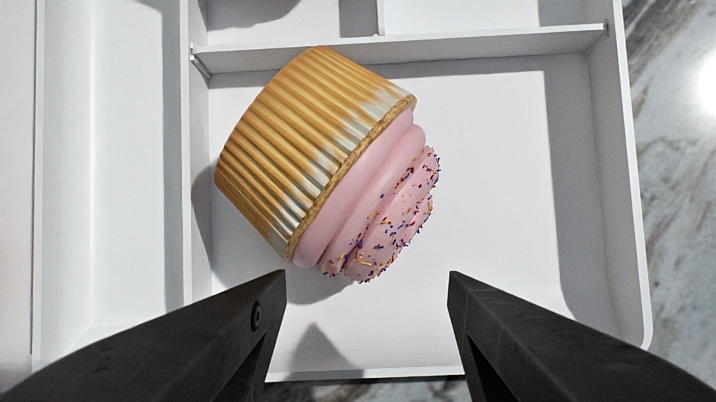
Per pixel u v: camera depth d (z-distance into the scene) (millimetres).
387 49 203
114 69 221
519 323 104
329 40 196
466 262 209
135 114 219
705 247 210
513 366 98
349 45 197
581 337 97
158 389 78
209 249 210
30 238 216
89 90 219
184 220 191
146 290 212
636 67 218
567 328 101
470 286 128
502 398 115
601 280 207
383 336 200
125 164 217
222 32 221
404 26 219
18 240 216
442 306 206
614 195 197
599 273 207
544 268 208
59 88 208
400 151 162
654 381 81
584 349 92
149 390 78
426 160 170
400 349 195
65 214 207
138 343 93
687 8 219
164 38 222
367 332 202
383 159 159
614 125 194
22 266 215
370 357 191
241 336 110
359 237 162
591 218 209
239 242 213
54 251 199
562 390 79
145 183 216
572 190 210
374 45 198
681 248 210
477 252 209
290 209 160
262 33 221
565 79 215
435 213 211
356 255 165
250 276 211
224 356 101
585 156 211
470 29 218
